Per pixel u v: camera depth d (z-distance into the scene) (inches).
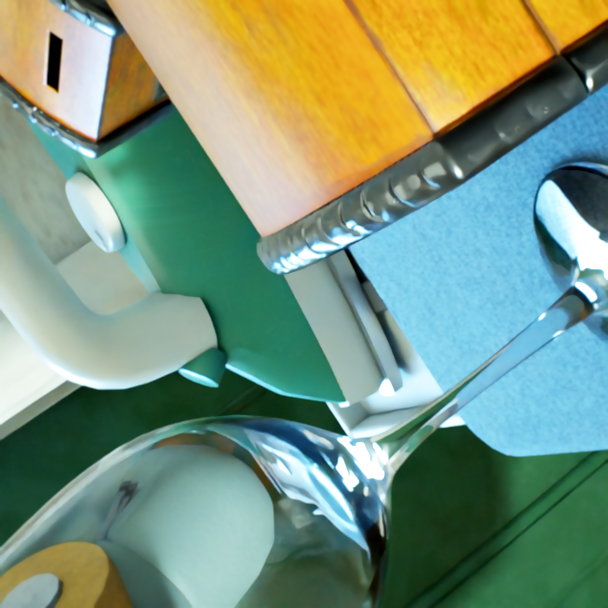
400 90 8.74
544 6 9.15
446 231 17.09
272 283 22.06
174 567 4.18
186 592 4.19
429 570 48.23
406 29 8.79
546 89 8.94
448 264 17.57
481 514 49.28
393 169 8.98
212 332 22.01
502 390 18.37
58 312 21.22
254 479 4.55
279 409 47.28
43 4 13.40
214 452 4.55
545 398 17.42
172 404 45.48
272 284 22.06
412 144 8.88
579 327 15.64
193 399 45.76
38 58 14.61
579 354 16.01
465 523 49.01
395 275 19.17
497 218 15.81
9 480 43.20
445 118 8.81
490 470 49.69
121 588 4.05
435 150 8.68
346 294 22.58
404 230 18.09
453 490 49.05
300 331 22.38
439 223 17.12
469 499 49.21
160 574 4.16
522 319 16.72
